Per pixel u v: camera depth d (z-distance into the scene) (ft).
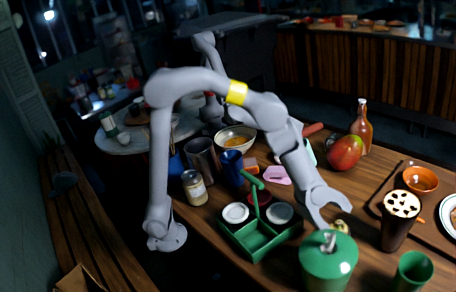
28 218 3.462
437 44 4.883
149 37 16.581
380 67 6.528
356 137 2.471
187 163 3.473
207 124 4.113
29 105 8.326
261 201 2.343
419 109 6.176
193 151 3.060
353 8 11.742
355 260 1.473
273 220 2.106
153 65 15.832
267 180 2.851
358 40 6.634
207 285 4.483
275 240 2.047
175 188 3.075
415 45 5.406
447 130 5.701
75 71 14.215
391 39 5.853
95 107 6.803
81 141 11.485
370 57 6.618
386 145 6.700
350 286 1.655
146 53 15.260
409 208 1.531
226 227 2.246
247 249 2.005
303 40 8.098
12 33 7.075
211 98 3.626
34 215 3.885
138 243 5.653
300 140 1.792
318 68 8.241
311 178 1.820
